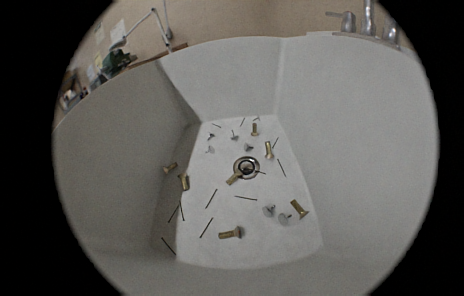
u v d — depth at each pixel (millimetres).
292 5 223
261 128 421
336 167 152
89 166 65
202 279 85
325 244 136
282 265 129
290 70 279
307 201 225
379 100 62
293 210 216
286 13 298
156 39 522
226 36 665
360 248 57
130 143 185
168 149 344
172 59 268
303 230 180
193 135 423
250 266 139
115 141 140
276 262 141
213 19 525
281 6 296
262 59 310
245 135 400
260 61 315
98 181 81
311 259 118
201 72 325
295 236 175
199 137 411
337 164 150
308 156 245
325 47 122
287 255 148
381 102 60
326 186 176
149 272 52
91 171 68
